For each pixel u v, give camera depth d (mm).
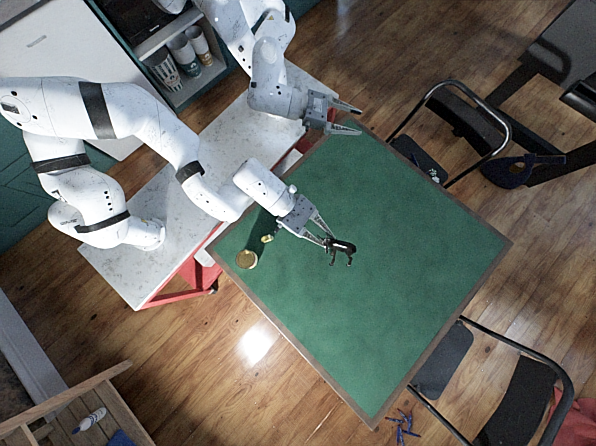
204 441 1272
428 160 1169
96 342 1397
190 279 1268
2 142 1104
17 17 906
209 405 1313
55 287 1477
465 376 1336
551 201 1584
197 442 1271
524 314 1413
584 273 1467
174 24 1355
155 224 811
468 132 983
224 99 1807
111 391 1159
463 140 1702
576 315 1409
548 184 1613
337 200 824
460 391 1318
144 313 1434
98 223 503
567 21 920
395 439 1266
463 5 2018
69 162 463
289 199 506
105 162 1544
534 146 1386
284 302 743
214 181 878
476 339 1382
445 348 963
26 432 820
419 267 765
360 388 683
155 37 1333
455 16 1989
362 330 721
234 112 950
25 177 1266
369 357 703
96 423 1127
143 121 409
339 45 1925
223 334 1401
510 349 1367
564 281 1457
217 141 919
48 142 432
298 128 930
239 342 1390
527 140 1390
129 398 1325
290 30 690
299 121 937
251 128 932
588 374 1333
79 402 1149
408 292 747
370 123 1743
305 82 983
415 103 1782
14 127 1098
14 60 958
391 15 1998
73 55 1079
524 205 1578
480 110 1436
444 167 1651
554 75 1058
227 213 486
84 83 339
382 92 1809
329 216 810
